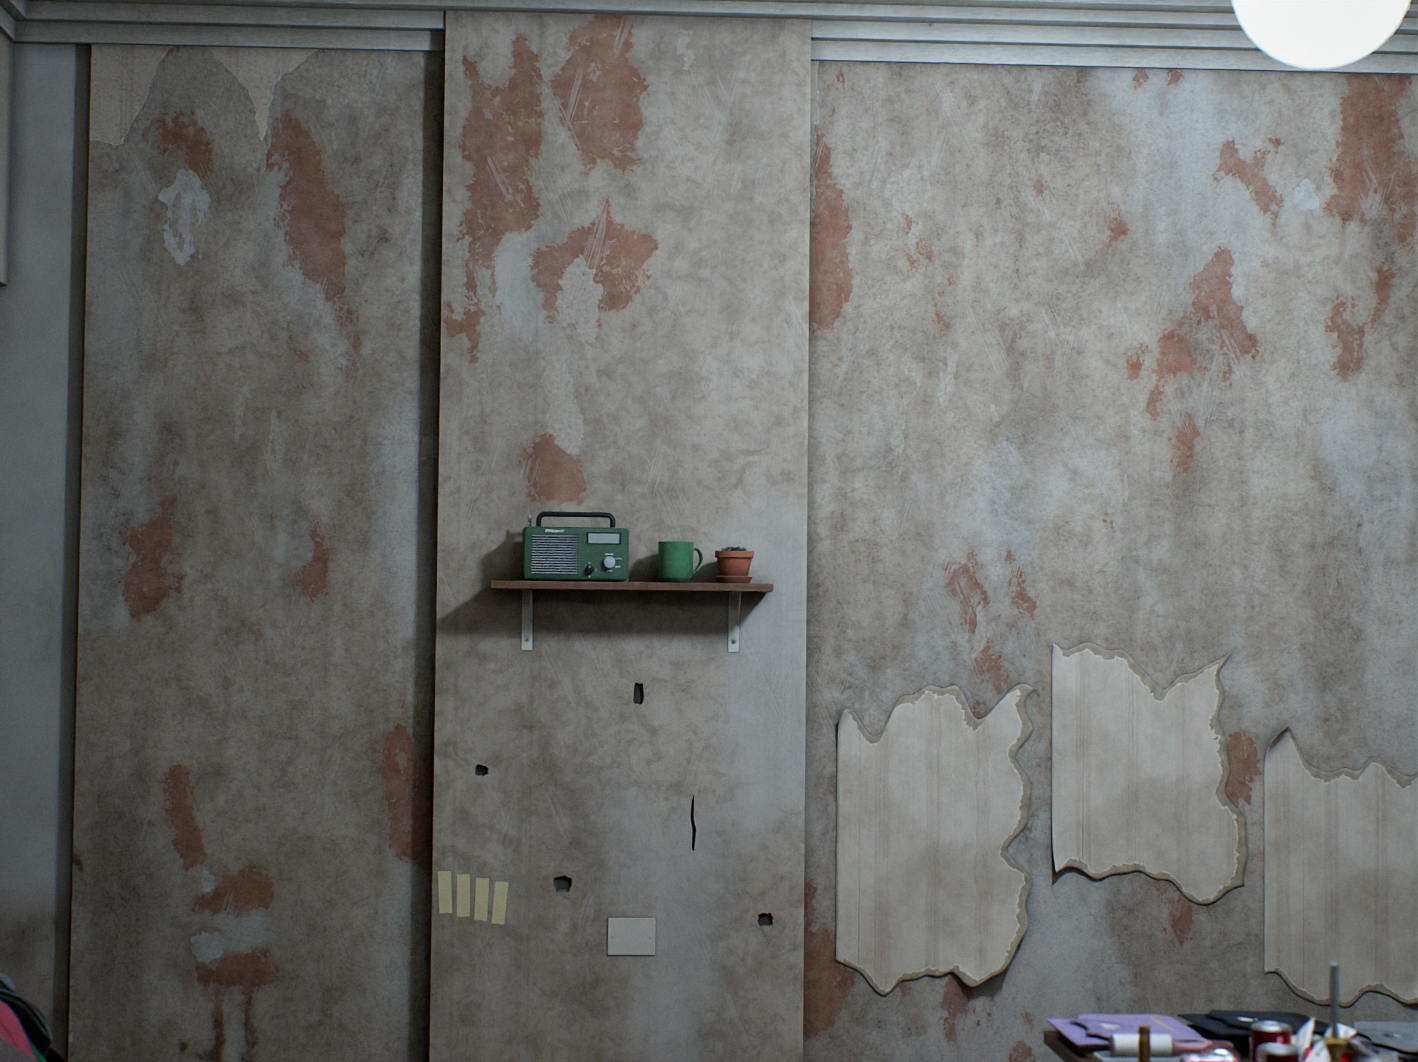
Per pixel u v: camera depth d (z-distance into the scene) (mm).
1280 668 5552
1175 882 5511
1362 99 5629
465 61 5461
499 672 5397
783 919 5406
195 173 5467
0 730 5411
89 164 5455
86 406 5428
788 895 5409
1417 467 5593
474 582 5404
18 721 5415
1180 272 5584
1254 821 5531
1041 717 5515
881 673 5499
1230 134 5607
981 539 5528
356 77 5499
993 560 5527
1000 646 5518
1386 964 5530
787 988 5399
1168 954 5505
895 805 5484
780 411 5462
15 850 5400
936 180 5563
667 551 5316
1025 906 5492
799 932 5407
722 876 5403
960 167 5567
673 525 5436
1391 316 5607
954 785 5494
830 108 5557
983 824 5492
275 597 5431
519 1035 5361
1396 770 5556
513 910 5373
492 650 5399
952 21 5515
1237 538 5561
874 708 5495
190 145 5470
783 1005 5397
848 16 5480
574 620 5413
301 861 5405
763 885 5407
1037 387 5552
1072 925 5496
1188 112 5604
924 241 5554
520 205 5452
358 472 5455
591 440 5435
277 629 5427
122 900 5379
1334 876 5533
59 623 5430
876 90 5565
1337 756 5549
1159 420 5565
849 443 5521
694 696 5419
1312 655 5558
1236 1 3950
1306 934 5522
